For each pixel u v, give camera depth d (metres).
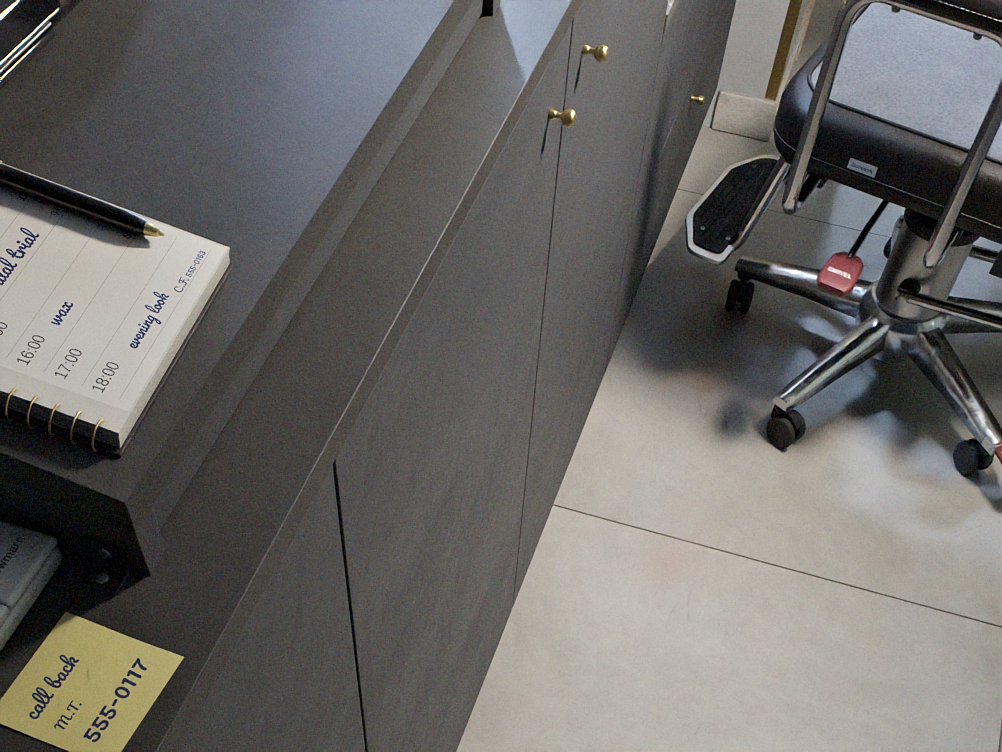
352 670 0.815
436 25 0.725
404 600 0.910
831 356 1.813
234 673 0.582
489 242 0.833
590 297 1.412
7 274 0.542
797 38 2.349
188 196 0.610
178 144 0.626
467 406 0.923
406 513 0.832
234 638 0.562
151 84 0.643
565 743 1.560
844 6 1.289
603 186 1.257
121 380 0.528
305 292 0.665
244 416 0.620
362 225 0.707
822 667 1.639
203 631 0.546
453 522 1.006
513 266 0.935
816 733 1.582
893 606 1.700
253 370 0.626
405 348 0.706
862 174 1.491
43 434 0.521
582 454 1.838
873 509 1.798
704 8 1.666
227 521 0.581
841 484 1.823
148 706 0.522
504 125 0.769
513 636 1.650
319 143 0.651
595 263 1.369
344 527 0.693
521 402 1.159
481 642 1.382
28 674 0.529
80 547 0.560
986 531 1.782
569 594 1.692
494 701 1.592
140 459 0.526
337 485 0.656
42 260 0.551
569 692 1.603
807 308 2.039
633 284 1.836
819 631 1.672
